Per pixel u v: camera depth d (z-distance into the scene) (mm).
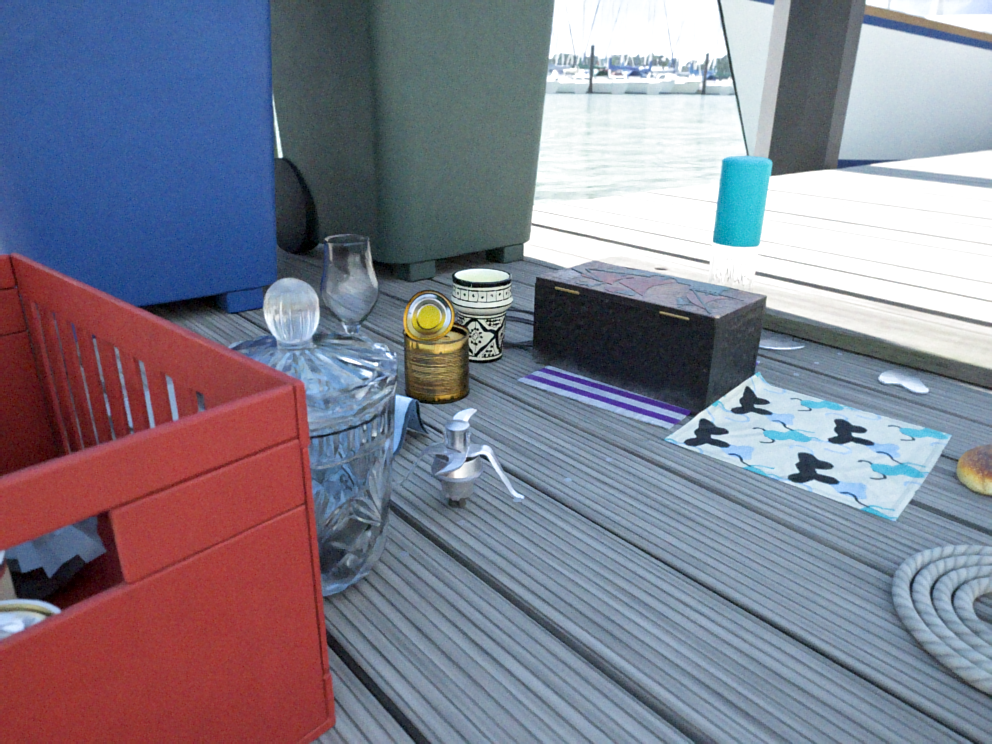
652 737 424
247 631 358
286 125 1462
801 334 1096
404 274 1376
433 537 615
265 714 382
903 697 459
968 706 448
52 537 500
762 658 484
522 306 1238
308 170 1450
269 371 356
